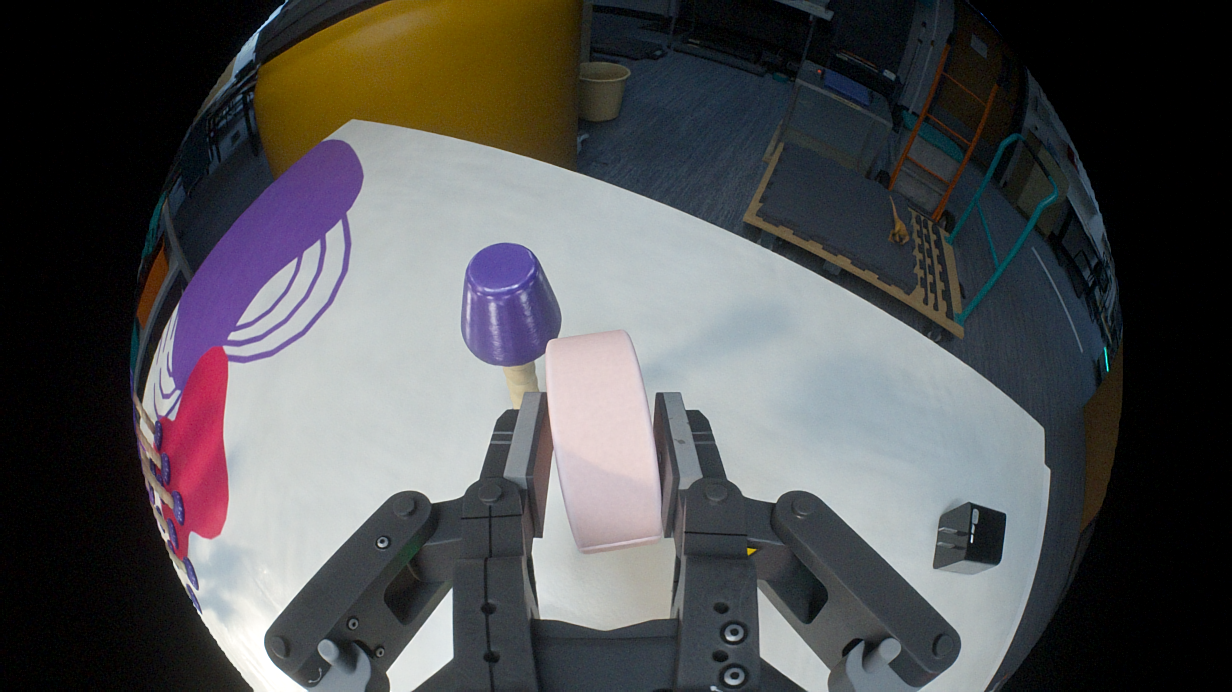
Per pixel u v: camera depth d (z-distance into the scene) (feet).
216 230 4.824
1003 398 1.177
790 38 8.771
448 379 1.050
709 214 5.274
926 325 4.463
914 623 0.178
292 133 1.864
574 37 2.684
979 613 0.758
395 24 1.547
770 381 1.126
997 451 1.058
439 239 1.299
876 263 4.193
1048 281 6.322
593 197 1.448
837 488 0.981
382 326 1.113
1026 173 6.831
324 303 1.138
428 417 0.992
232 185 5.602
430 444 0.958
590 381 0.372
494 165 1.525
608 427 0.355
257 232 1.306
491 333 0.558
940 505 0.960
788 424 1.065
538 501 0.328
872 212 4.708
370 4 1.343
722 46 8.755
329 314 1.119
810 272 1.357
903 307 4.835
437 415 0.997
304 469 0.872
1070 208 5.775
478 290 0.519
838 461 1.019
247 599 0.621
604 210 1.415
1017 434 1.099
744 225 5.235
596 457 0.350
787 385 1.124
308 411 0.954
